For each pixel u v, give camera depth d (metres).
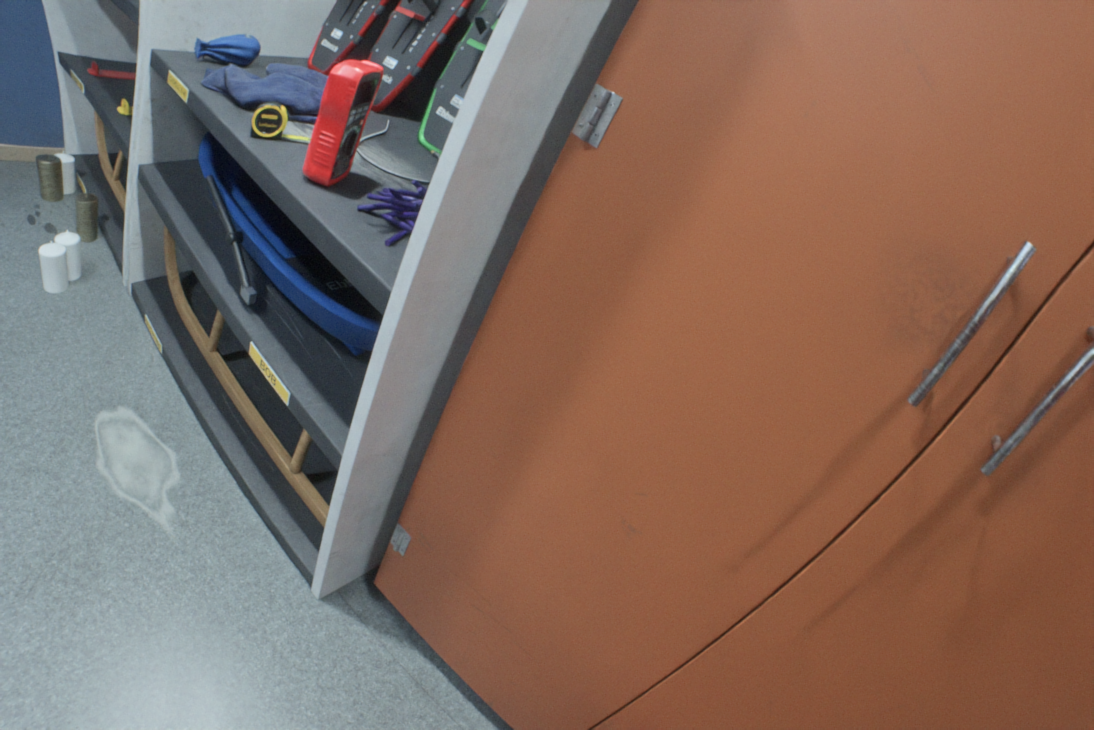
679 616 0.678
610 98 0.556
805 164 0.471
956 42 0.360
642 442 0.646
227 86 0.913
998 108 0.357
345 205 0.794
